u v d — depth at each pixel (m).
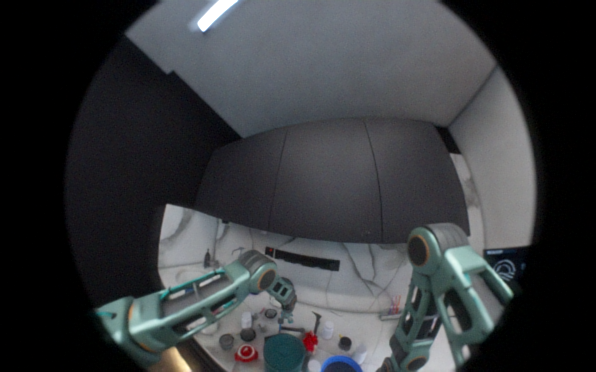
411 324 0.074
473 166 0.347
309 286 0.633
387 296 0.443
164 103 0.410
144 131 0.336
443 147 0.316
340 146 0.516
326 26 0.261
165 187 0.563
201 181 0.896
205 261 0.790
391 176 0.392
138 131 0.293
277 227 0.485
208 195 0.763
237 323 0.322
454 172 0.268
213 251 0.980
